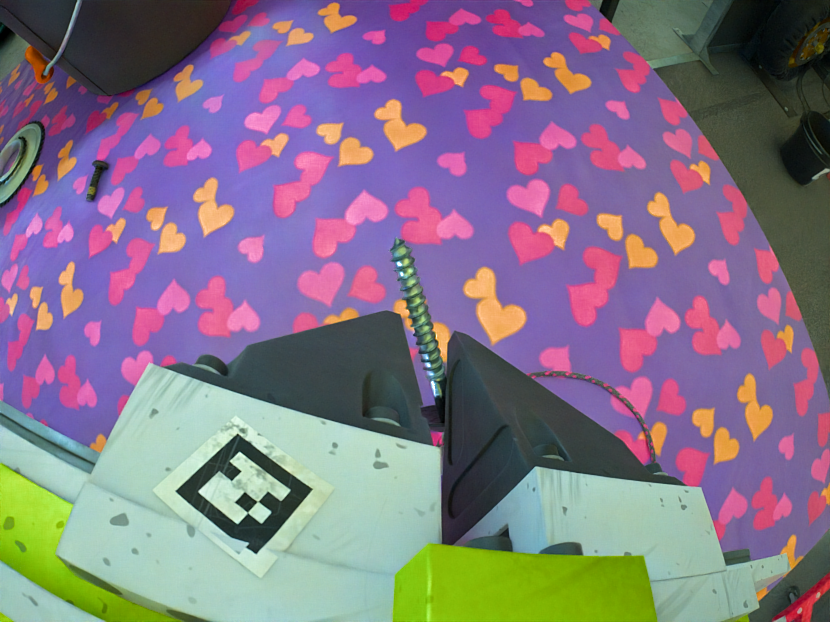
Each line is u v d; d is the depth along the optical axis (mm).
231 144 360
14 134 400
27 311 335
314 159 350
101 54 316
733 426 278
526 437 84
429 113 355
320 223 335
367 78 369
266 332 316
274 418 56
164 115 377
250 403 57
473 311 312
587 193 330
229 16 411
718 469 271
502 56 369
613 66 364
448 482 96
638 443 282
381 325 110
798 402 276
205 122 369
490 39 376
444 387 119
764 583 72
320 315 317
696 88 1344
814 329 1092
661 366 294
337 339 92
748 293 303
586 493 63
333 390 71
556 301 311
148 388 52
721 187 327
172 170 358
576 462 73
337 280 323
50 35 257
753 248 312
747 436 275
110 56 325
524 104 354
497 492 74
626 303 307
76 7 216
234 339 316
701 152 337
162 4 309
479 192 334
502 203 331
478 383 99
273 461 51
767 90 1348
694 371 291
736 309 300
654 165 335
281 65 381
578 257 318
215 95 377
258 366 69
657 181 331
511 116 351
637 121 346
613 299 309
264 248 332
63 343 324
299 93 369
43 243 352
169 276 332
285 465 51
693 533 62
